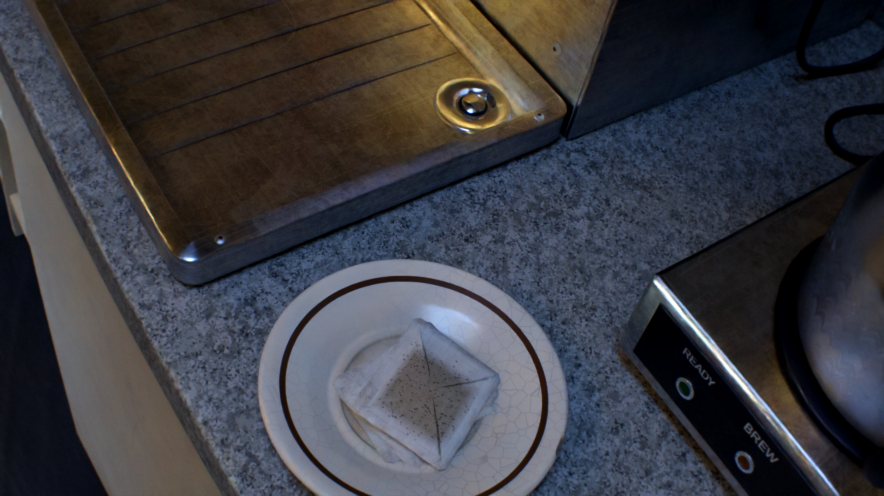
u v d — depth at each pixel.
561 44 0.604
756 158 0.655
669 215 0.612
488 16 0.656
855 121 0.697
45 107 0.589
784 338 0.471
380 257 0.560
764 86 0.701
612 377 0.536
